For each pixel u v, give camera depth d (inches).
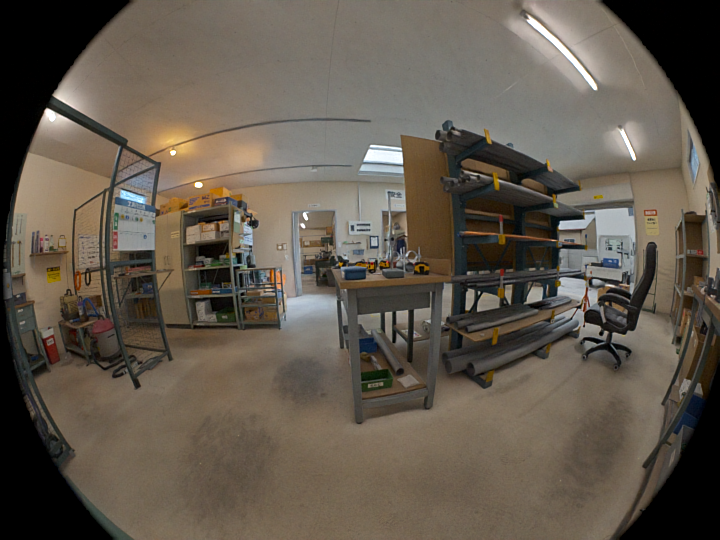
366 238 197.33
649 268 20.63
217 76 38.19
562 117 50.58
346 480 25.01
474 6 15.74
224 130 74.61
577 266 254.13
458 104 69.07
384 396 42.06
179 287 90.19
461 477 22.69
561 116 50.28
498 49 30.12
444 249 64.75
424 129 96.18
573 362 45.49
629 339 39.22
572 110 41.89
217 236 97.31
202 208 90.47
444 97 65.78
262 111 69.38
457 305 63.21
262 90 55.10
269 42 31.43
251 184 163.99
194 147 79.34
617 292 40.93
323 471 26.81
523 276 53.25
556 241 50.20
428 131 97.96
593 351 41.80
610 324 35.40
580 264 246.80
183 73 28.07
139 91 21.33
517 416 33.73
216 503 13.78
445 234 64.28
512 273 59.92
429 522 15.00
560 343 60.82
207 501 13.30
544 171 48.99
